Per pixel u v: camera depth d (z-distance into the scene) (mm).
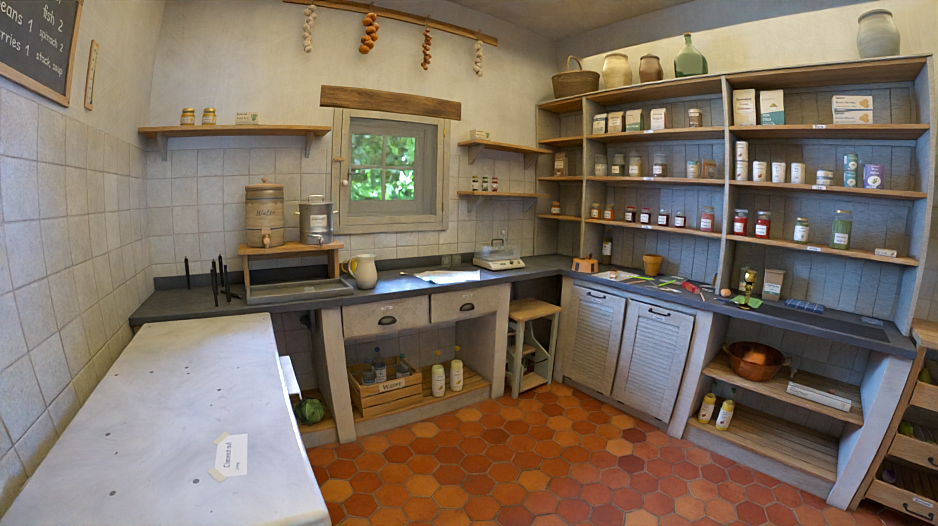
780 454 1158
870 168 924
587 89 2383
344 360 1641
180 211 1472
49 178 527
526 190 2796
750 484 1153
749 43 1479
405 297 1761
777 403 1476
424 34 2031
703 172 1805
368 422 1782
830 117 1172
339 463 1514
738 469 1274
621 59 2094
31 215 460
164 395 624
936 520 507
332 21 1771
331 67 1833
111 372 647
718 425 1477
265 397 720
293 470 501
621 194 2454
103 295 826
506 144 2366
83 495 292
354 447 1661
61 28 469
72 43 526
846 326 993
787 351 1458
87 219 740
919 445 629
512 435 1848
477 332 2337
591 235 2518
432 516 1227
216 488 410
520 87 2640
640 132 1992
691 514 1081
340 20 1797
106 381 602
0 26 286
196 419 574
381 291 1716
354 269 1942
